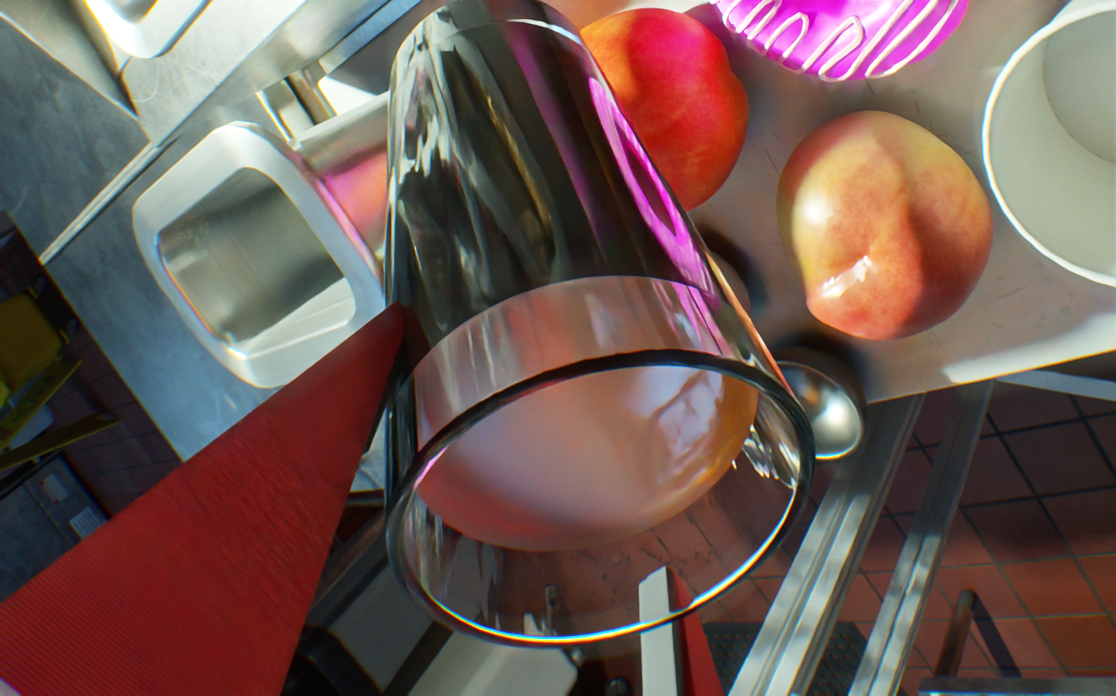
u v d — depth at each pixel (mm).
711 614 2189
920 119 361
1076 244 291
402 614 2240
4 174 843
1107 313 352
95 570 64
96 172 719
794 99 386
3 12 429
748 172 413
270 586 78
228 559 76
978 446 1566
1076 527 1530
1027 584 1640
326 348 364
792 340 440
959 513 1651
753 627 2119
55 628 58
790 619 652
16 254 3772
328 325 360
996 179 287
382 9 510
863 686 895
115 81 458
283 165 323
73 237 802
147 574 68
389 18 510
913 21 309
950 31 314
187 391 813
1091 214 302
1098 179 316
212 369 758
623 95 337
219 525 78
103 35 447
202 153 351
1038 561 1604
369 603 2193
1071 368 1271
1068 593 1599
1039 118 318
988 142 283
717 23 390
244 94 489
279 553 81
